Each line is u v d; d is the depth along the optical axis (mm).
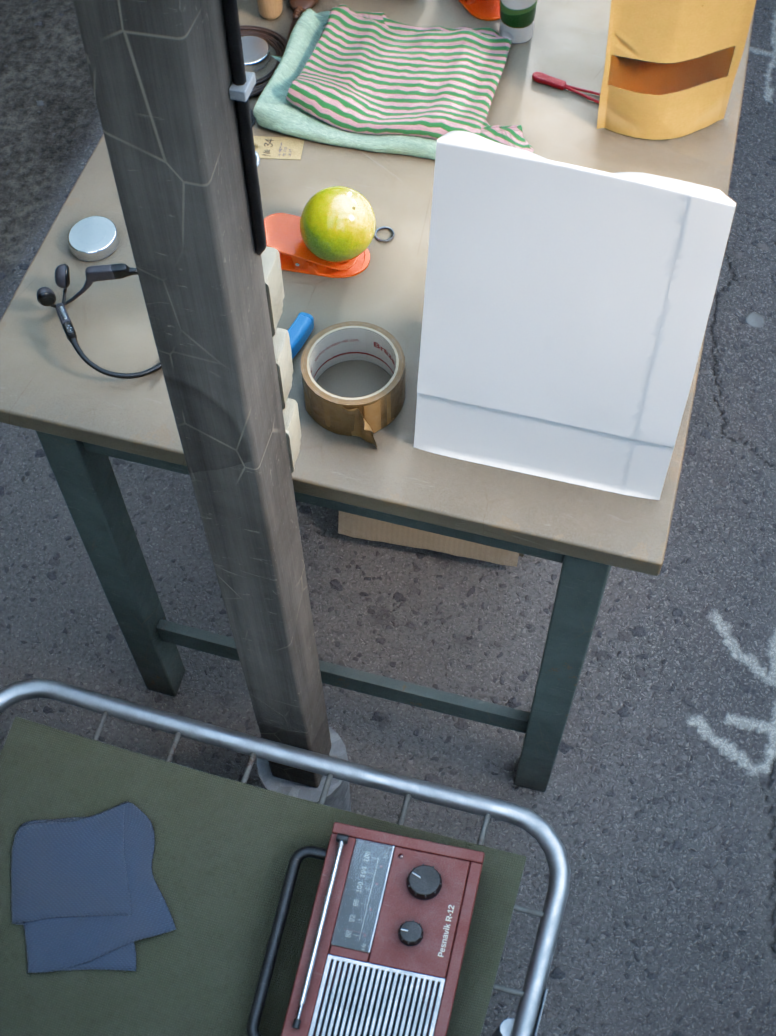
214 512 1050
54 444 1325
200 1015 1254
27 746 1400
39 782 1379
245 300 843
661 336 1019
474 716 1673
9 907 1309
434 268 1032
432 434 1165
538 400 1099
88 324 1258
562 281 1008
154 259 790
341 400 1151
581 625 1346
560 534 1137
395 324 1253
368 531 1957
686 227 943
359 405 1150
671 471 1168
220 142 721
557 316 1033
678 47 1266
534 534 1138
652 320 1011
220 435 946
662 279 982
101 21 632
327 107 1358
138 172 725
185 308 825
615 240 969
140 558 1591
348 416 1164
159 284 811
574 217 965
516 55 1446
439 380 1112
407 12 1486
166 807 1366
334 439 1188
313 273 1282
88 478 1369
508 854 1337
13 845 1337
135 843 1340
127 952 1283
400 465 1174
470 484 1163
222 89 702
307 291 1274
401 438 1188
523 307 1036
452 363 1095
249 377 894
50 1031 1243
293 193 1340
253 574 1128
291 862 1300
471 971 1276
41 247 1310
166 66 649
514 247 999
